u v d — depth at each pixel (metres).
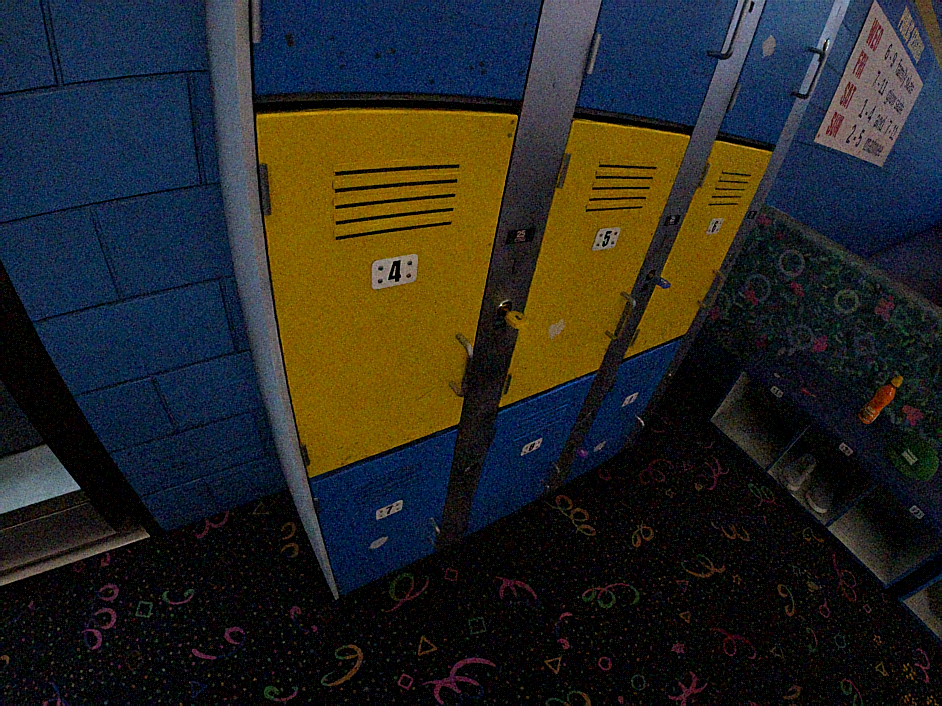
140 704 0.794
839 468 1.619
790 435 1.856
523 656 1.095
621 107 0.553
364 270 0.499
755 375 1.602
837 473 1.631
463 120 0.446
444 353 0.673
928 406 1.362
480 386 0.788
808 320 1.725
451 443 0.852
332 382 0.578
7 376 0.676
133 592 0.994
